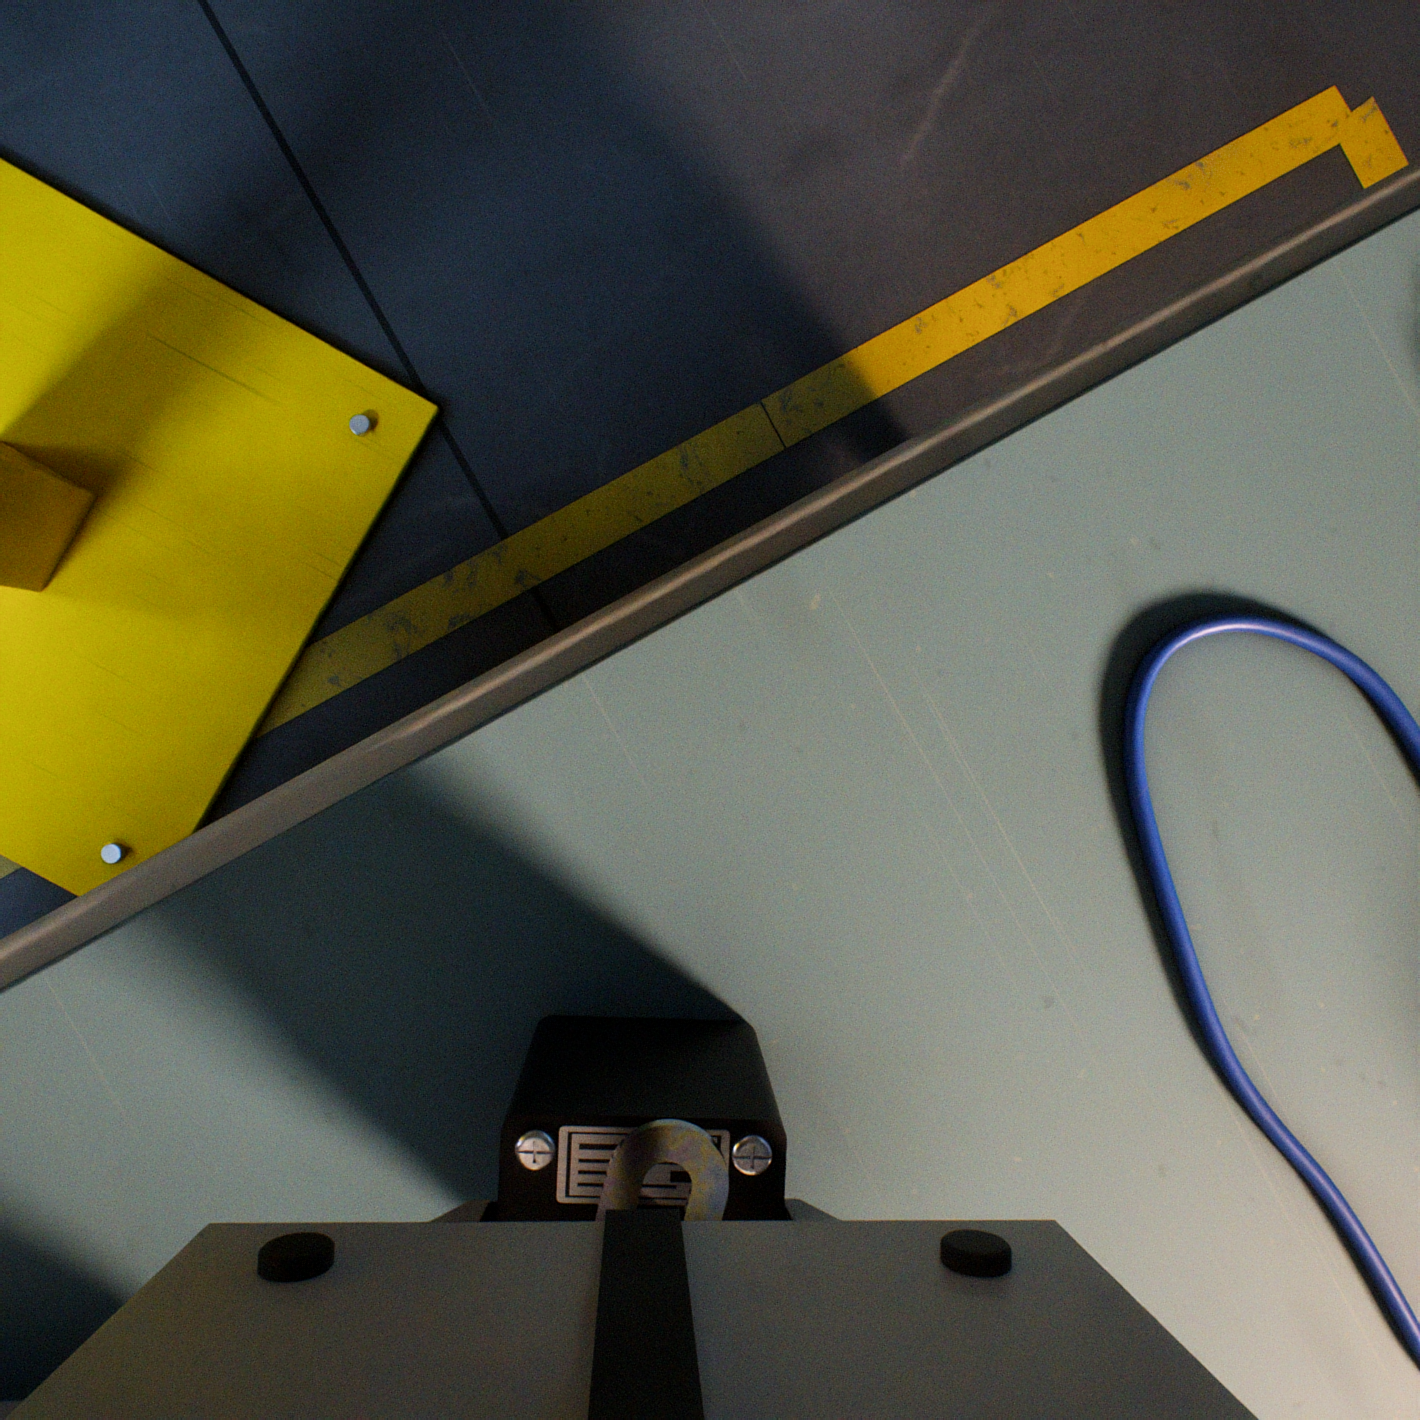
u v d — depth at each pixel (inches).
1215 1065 7.80
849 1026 7.66
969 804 7.71
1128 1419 2.69
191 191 37.48
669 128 38.32
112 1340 2.99
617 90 38.23
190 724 36.98
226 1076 7.44
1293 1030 7.83
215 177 37.52
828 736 7.66
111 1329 3.05
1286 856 7.83
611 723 7.58
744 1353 2.99
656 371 38.29
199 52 37.50
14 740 36.68
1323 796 7.84
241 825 7.57
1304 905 7.83
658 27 38.30
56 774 36.75
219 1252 3.59
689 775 7.61
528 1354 2.96
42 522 34.69
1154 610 7.78
